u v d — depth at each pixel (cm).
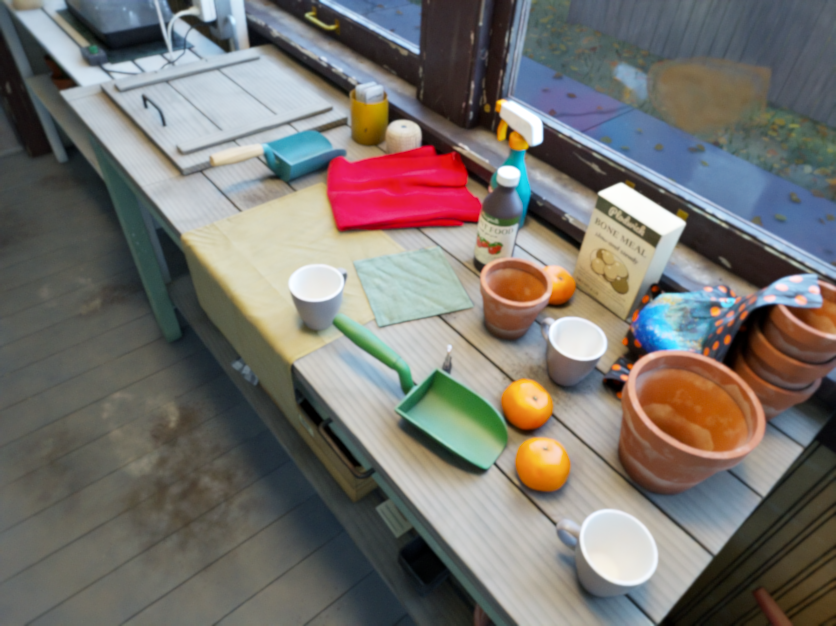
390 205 114.7
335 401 82.7
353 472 84.6
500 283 94.2
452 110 128.3
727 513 74.2
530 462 72.5
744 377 79.2
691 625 141.3
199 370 192.6
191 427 177.2
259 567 149.6
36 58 254.0
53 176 264.5
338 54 152.5
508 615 64.5
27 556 148.1
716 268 99.3
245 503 161.4
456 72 122.4
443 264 104.7
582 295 101.5
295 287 89.6
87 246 232.4
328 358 88.1
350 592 146.7
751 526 113.2
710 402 75.6
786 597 114.0
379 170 123.9
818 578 106.3
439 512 72.0
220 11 161.0
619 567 67.2
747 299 81.2
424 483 74.6
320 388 84.1
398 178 118.6
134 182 119.2
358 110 127.0
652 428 66.3
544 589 66.3
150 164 122.0
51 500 158.7
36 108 253.8
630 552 65.9
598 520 65.5
